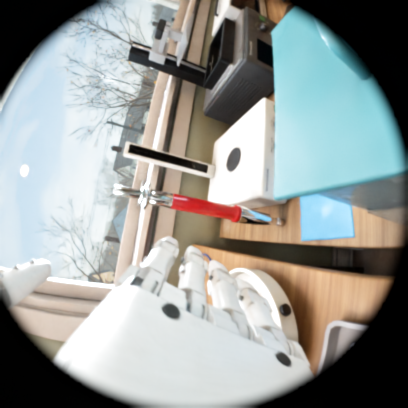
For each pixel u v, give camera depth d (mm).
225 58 422
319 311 177
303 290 202
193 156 631
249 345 54
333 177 83
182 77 566
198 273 98
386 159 61
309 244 303
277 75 137
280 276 238
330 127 88
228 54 428
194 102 666
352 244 236
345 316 151
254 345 55
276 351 56
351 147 76
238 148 438
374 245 208
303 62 111
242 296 107
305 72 109
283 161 117
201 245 541
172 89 586
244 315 79
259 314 88
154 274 76
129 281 61
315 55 102
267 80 429
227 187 458
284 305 180
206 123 670
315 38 102
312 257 755
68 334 415
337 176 81
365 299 138
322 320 171
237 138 459
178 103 625
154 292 66
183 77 566
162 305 54
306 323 187
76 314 444
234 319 73
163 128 555
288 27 130
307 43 109
